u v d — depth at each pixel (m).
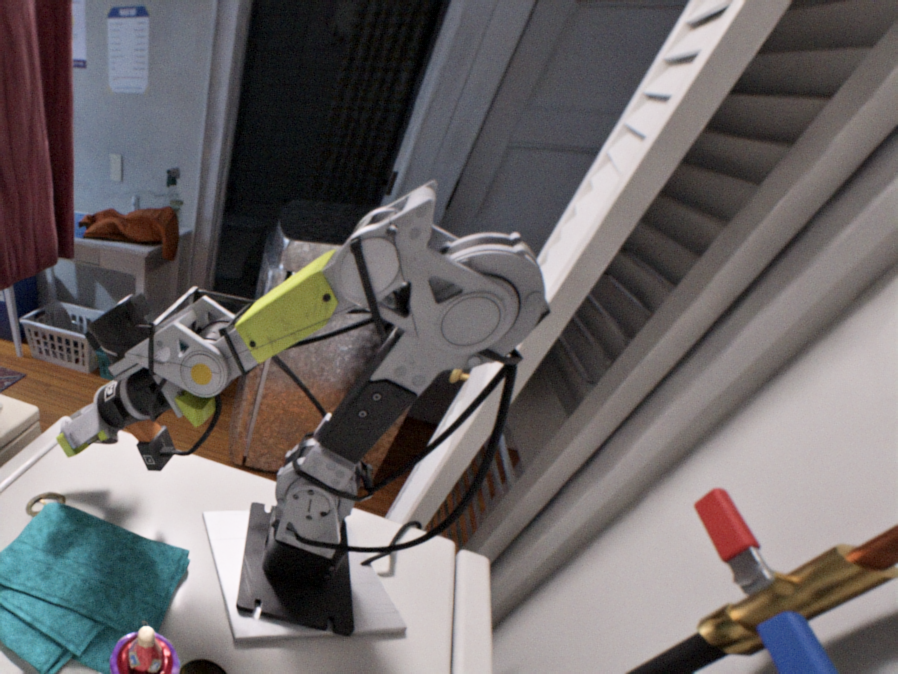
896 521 0.290
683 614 0.410
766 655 0.332
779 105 0.418
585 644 0.515
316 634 0.495
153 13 1.973
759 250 0.403
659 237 0.522
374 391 0.361
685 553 0.433
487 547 0.695
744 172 0.447
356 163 3.689
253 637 0.489
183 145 2.223
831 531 0.323
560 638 0.561
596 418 0.532
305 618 0.496
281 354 1.729
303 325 0.353
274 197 4.666
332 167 3.759
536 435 0.642
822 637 0.304
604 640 0.490
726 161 0.470
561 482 0.593
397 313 0.316
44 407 2.516
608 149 0.612
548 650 0.574
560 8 1.490
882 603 0.281
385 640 0.501
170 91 2.115
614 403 0.516
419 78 3.208
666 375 0.493
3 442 0.775
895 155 0.339
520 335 0.300
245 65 4.031
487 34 1.580
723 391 0.438
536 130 1.673
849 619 0.294
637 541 0.499
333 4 3.709
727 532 0.327
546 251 0.701
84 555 0.539
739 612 0.317
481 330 0.298
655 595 0.448
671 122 0.384
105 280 2.872
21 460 0.714
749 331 0.407
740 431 0.426
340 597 0.517
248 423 1.985
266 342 0.374
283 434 1.962
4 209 0.511
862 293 0.366
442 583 0.560
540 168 1.733
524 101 1.644
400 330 0.373
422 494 0.704
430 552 0.596
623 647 0.461
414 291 0.302
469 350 0.309
